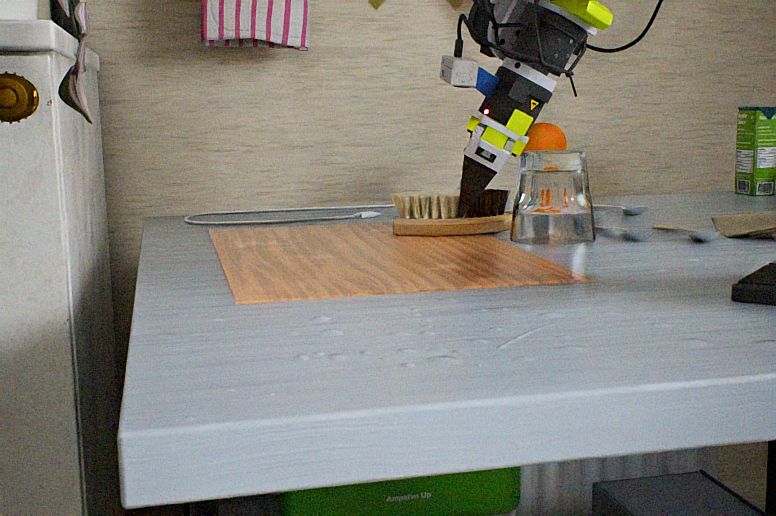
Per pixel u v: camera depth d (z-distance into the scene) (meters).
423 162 1.423
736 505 1.265
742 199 1.293
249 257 0.890
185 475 0.440
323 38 1.363
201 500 0.445
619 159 1.491
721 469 1.618
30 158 0.745
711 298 0.686
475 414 0.467
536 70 0.980
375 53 1.382
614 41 1.459
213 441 0.441
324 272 0.807
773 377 0.502
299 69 1.362
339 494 0.967
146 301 0.713
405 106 1.404
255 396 0.481
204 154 1.351
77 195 0.887
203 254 0.924
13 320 0.761
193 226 1.129
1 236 0.749
